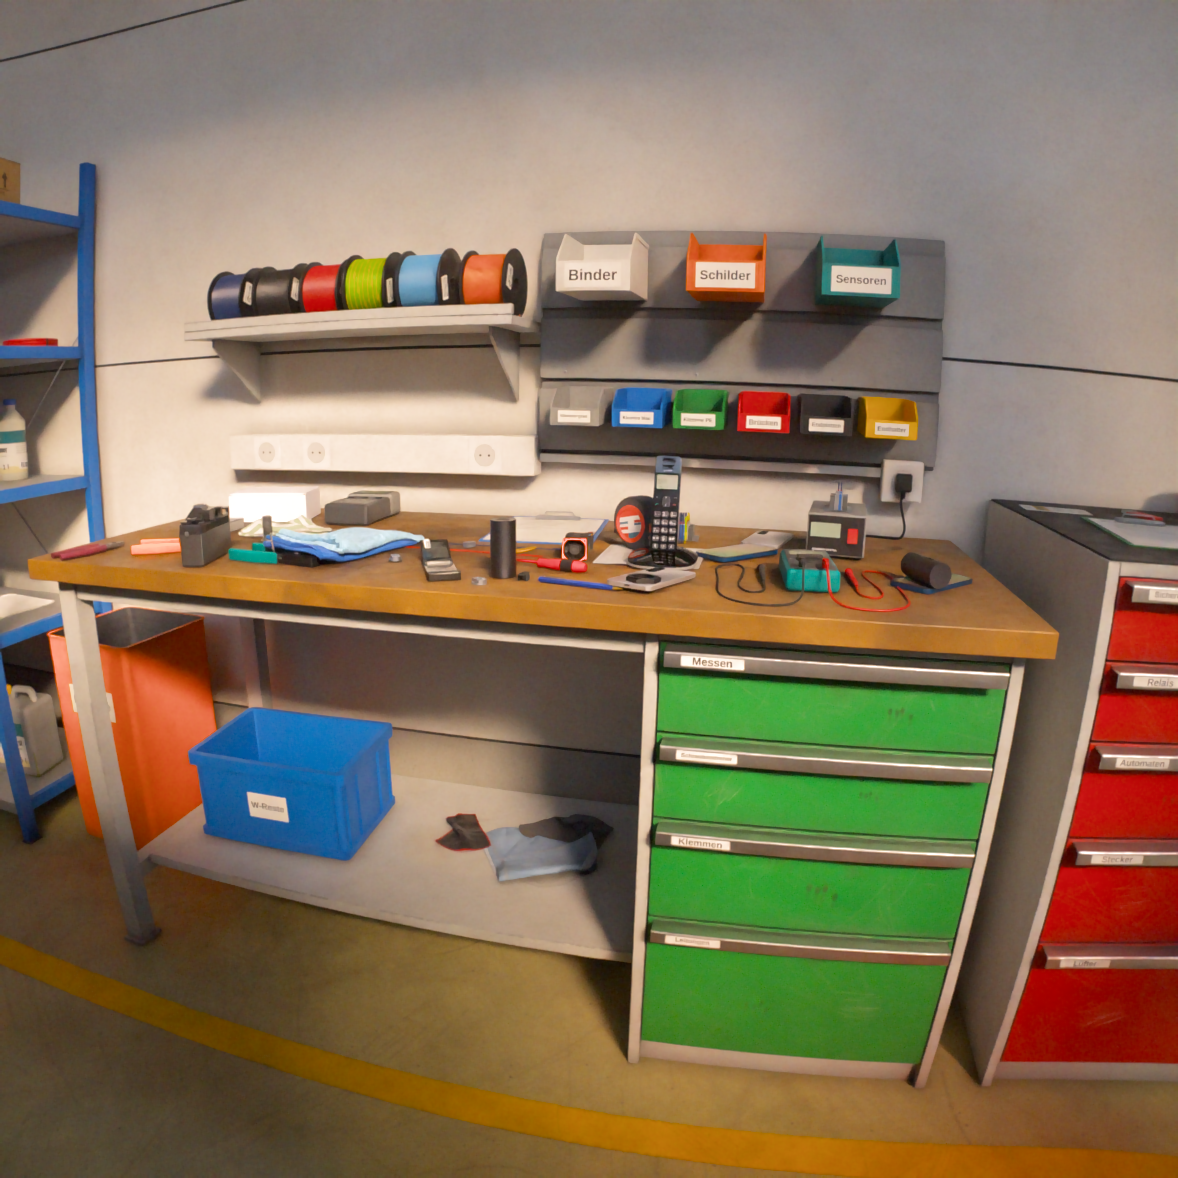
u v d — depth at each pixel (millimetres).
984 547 1748
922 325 1689
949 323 1695
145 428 2155
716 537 1717
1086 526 1360
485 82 1769
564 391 1812
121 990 1451
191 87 1906
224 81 1886
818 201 1693
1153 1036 1200
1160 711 1087
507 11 1718
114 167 2002
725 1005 1332
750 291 1516
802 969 1286
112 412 2169
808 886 1250
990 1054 1271
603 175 1771
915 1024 1271
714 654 1164
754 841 1215
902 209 1660
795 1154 1172
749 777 1228
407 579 1289
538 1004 1560
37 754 2073
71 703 1924
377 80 1814
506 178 1814
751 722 1208
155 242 2026
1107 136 1522
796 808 1224
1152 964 1138
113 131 1979
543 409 1884
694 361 1793
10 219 1784
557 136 1769
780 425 1630
